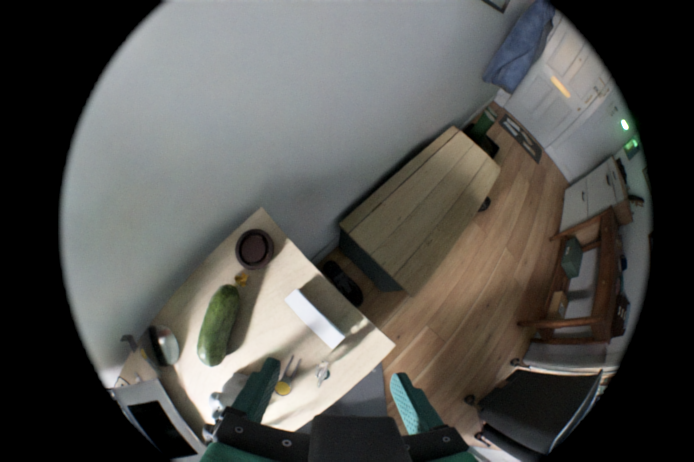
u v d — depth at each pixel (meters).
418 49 0.313
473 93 0.986
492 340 1.106
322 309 0.292
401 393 0.116
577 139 1.383
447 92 0.650
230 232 0.344
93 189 0.072
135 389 0.114
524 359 1.040
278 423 0.215
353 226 0.791
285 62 0.177
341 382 0.256
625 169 0.667
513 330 1.137
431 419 0.081
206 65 0.112
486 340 1.105
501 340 1.108
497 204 1.472
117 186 0.104
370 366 0.269
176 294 0.262
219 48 0.107
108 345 0.129
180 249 0.251
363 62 0.261
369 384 0.960
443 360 1.048
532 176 1.684
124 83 0.051
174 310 0.252
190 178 0.194
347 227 0.787
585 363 0.456
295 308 0.265
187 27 0.064
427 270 0.764
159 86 0.088
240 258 0.289
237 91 0.164
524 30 0.386
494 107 2.024
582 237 1.135
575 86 0.955
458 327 1.126
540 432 0.270
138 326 0.222
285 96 0.221
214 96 0.147
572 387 0.361
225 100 0.161
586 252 1.078
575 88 0.974
